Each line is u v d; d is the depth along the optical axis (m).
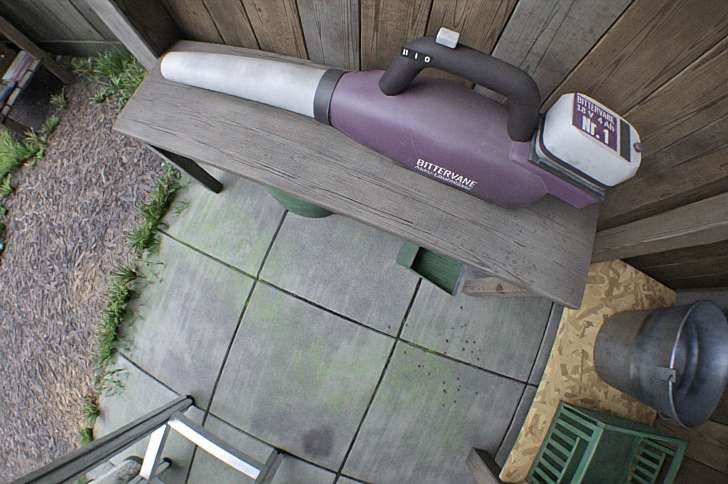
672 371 0.334
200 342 0.785
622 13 0.193
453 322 0.798
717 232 0.275
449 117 0.298
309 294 0.812
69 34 0.825
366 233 0.841
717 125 0.215
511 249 0.404
